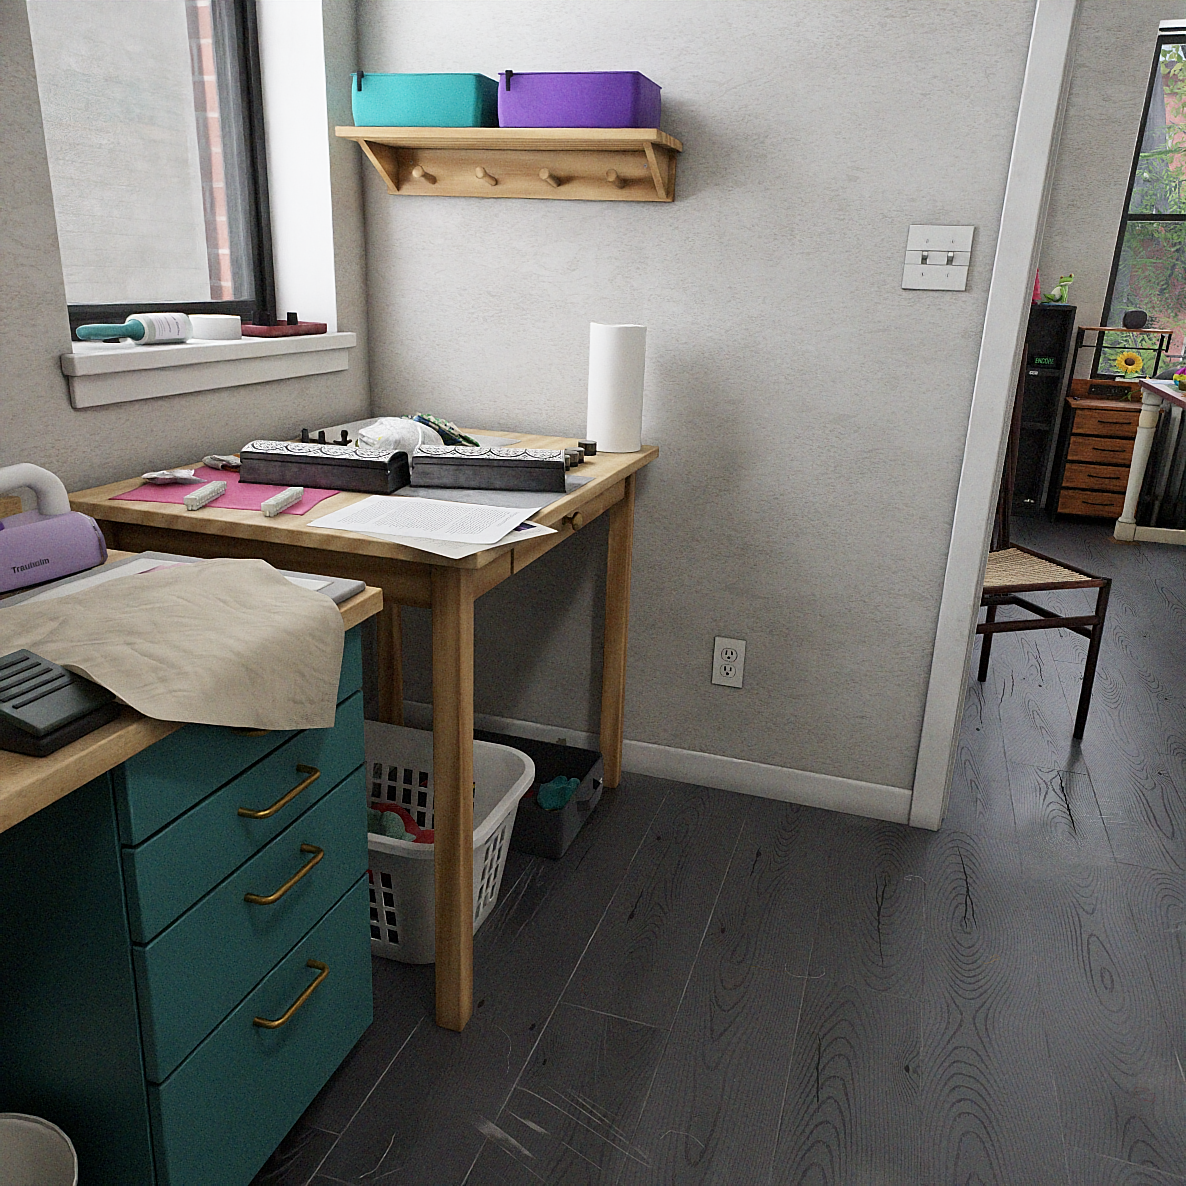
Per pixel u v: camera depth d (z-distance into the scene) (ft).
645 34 6.468
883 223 6.354
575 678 7.940
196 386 5.869
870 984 5.729
